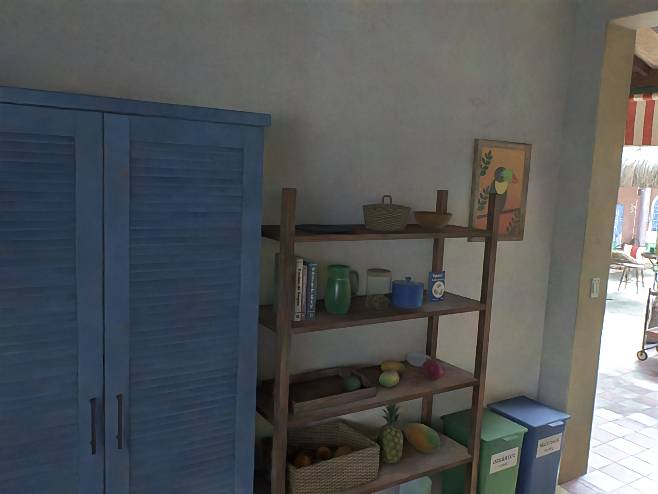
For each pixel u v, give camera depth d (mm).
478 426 2726
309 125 2453
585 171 3258
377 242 2735
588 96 3229
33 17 1856
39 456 1631
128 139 1642
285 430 2138
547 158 3320
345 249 2641
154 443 1817
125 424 1749
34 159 1524
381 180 2698
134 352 1741
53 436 1644
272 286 2462
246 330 1928
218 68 2207
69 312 1632
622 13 3050
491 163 3051
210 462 1929
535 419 3098
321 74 2451
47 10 1875
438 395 3099
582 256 3298
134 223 1691
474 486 2770
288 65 2363
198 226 1792
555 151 3350
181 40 2118
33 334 1588
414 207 2830
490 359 3289
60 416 1647
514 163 3147
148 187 1701
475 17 2877
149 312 1745
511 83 3078
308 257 2539
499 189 3111
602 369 5701
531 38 3114
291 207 2025
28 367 1586
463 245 3048
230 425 1947
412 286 2496
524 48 3095
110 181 1632
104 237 1644
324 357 2659
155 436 1814
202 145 1774
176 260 1769
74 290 1623
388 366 2662
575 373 3414
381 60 2607
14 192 1518
